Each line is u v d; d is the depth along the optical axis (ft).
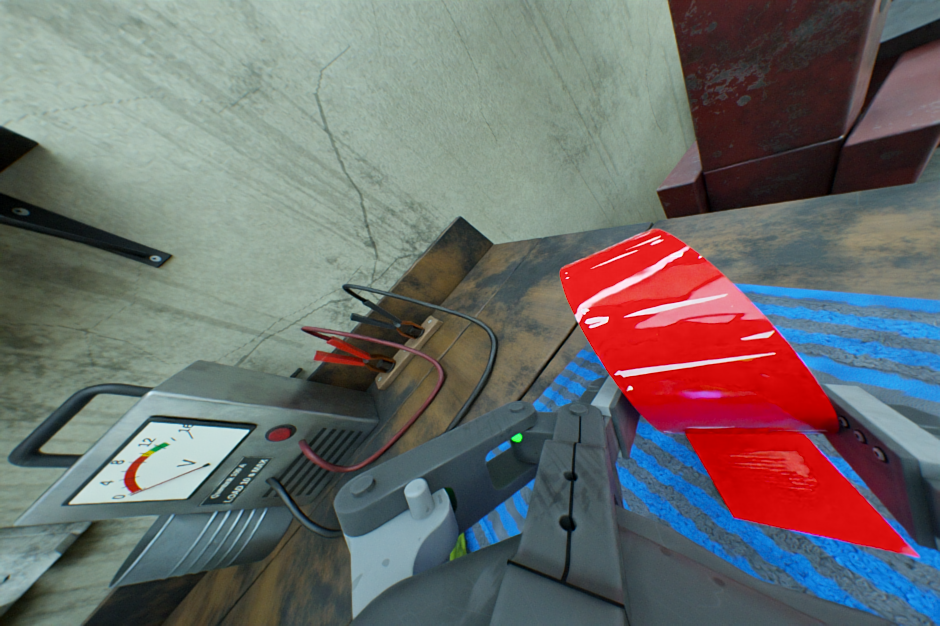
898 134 0.567
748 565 0.259
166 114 0.767
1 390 0.756
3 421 0.774
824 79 0.564
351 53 0.947
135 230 0.801
